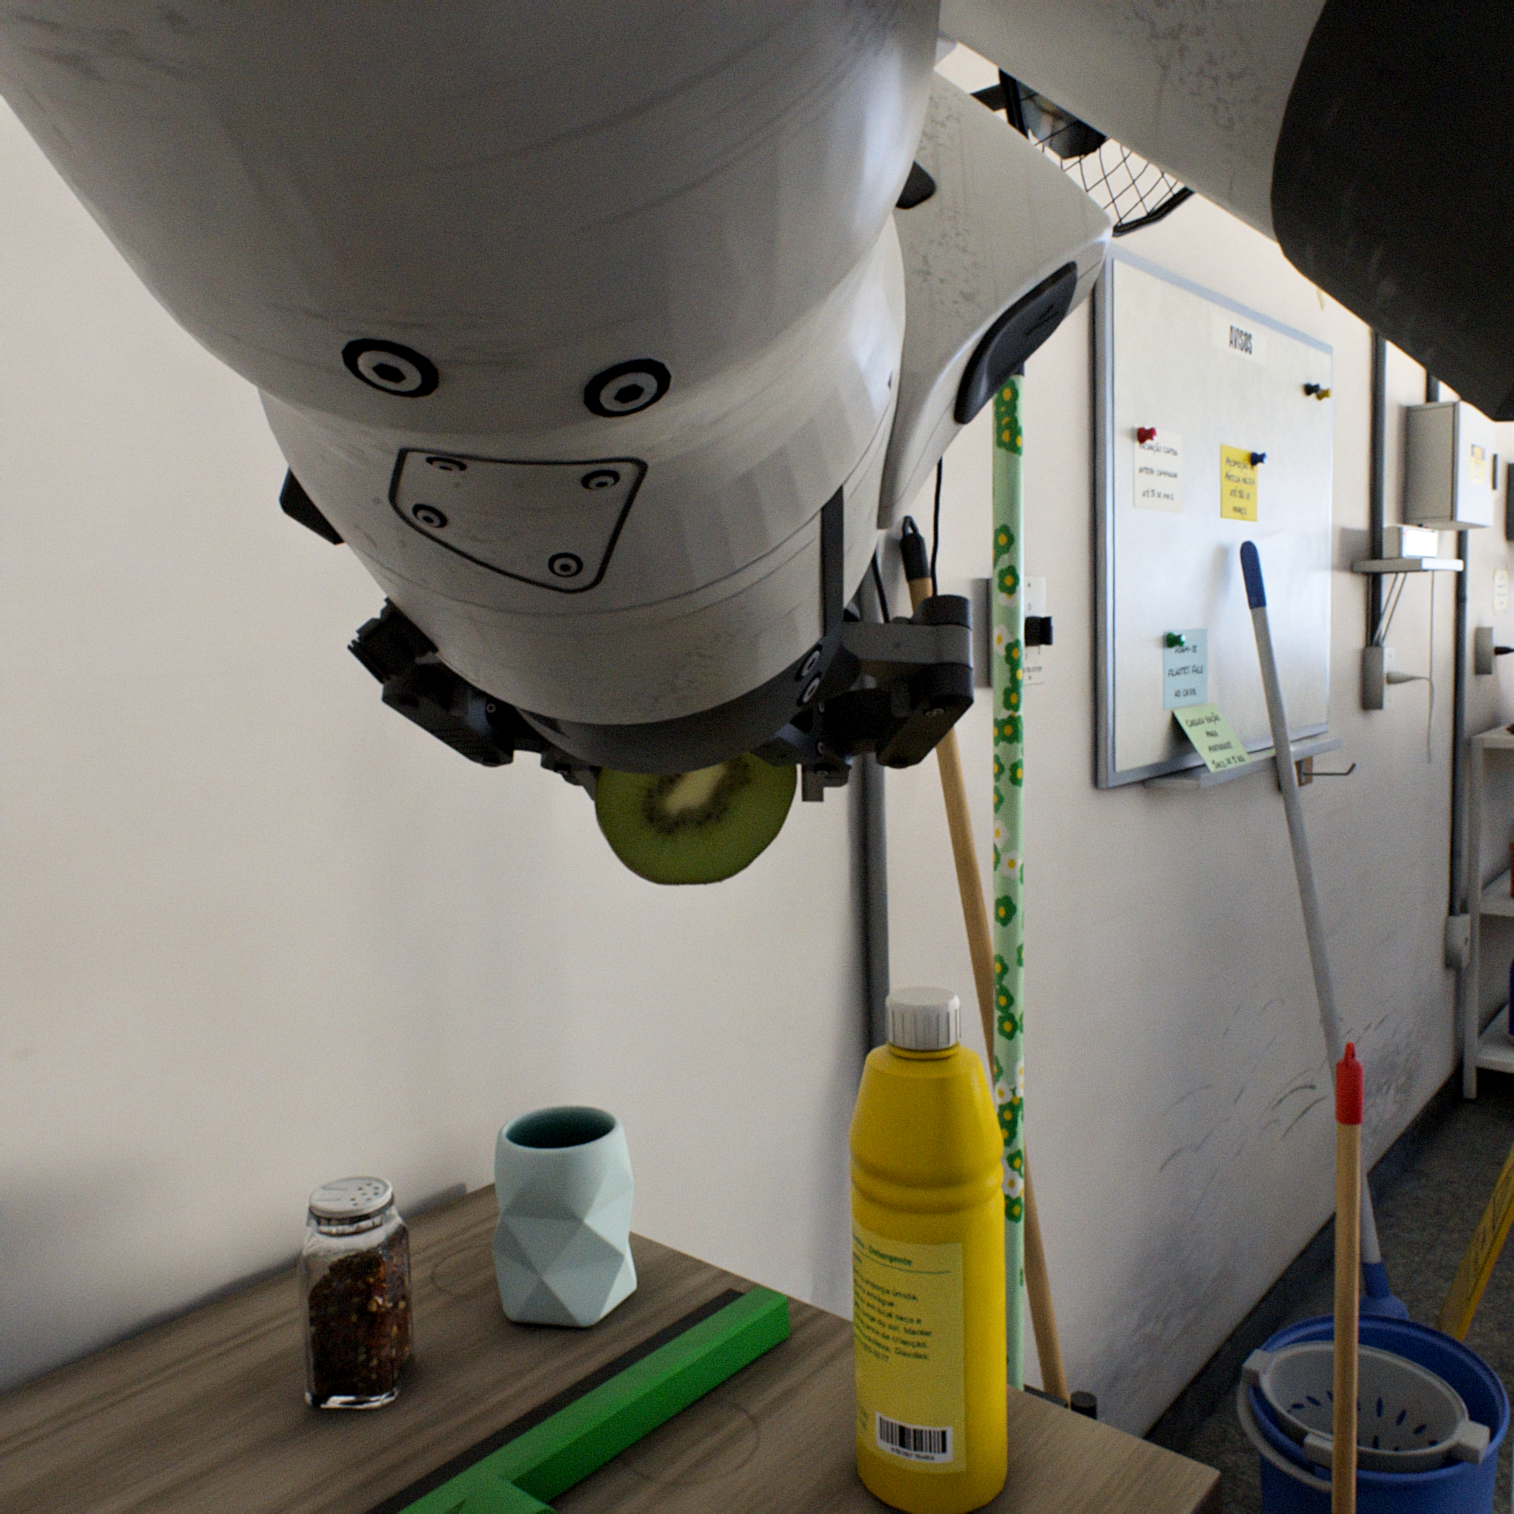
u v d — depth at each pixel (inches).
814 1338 26.55
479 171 3.54
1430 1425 60.06
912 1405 20.90
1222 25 4.66
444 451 5.02
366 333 4.20
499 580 6.15
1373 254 4.90
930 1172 20.45
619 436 5.03
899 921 50.24
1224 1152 78.11
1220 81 4.86
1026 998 58.33
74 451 26.45
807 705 11.66
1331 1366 63.44
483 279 3.93
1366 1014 100.43
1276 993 84.19
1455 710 118.14
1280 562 79.55
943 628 11.35
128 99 3.45
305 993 30.91
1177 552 67.53
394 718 32.50
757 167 3.98
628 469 5.44
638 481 5.55
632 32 3.32
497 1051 35.41
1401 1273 92.36
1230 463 72.60
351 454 5.63
